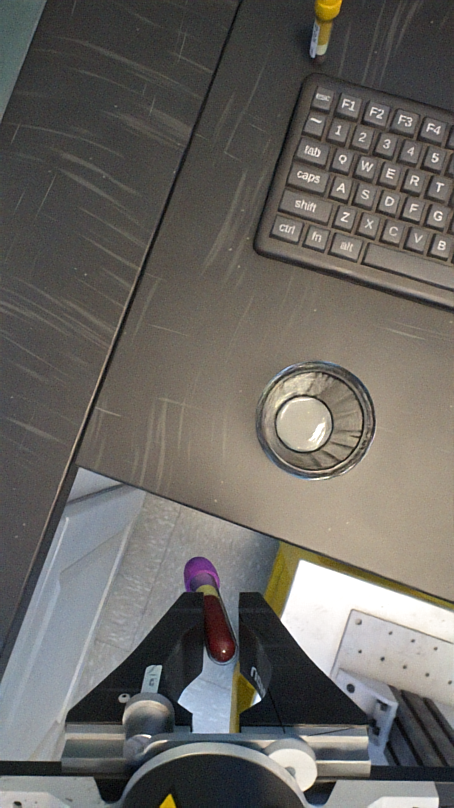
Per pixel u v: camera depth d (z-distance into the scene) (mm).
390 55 520
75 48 531
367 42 521
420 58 518
